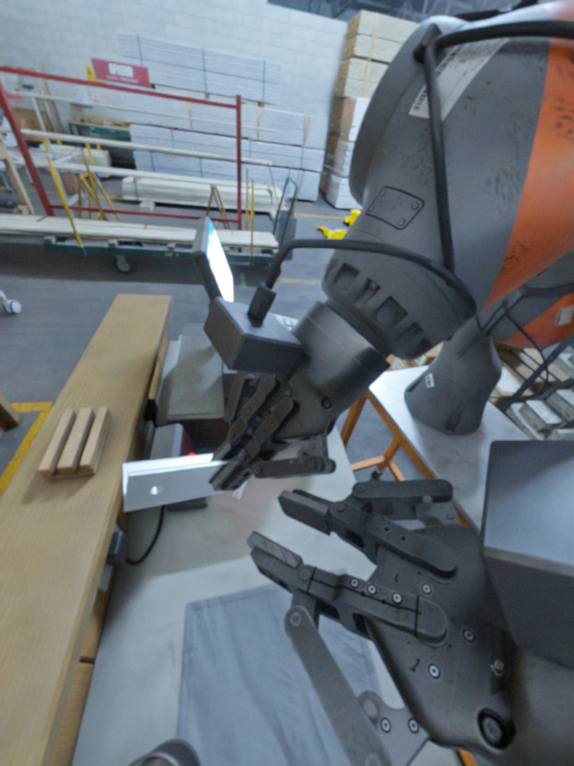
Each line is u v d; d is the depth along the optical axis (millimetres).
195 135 6106
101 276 3087
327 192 7554
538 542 63
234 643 409
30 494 376
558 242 149
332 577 140
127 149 7742
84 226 2983
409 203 153
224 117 6274
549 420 1355
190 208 5594
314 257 4324
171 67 5422
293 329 204
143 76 2737
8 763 226
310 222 5870
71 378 535
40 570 318
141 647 396
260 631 421
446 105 140
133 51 5200
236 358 142
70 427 439
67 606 299
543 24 118
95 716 347
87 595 310
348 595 128
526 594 67
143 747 335
